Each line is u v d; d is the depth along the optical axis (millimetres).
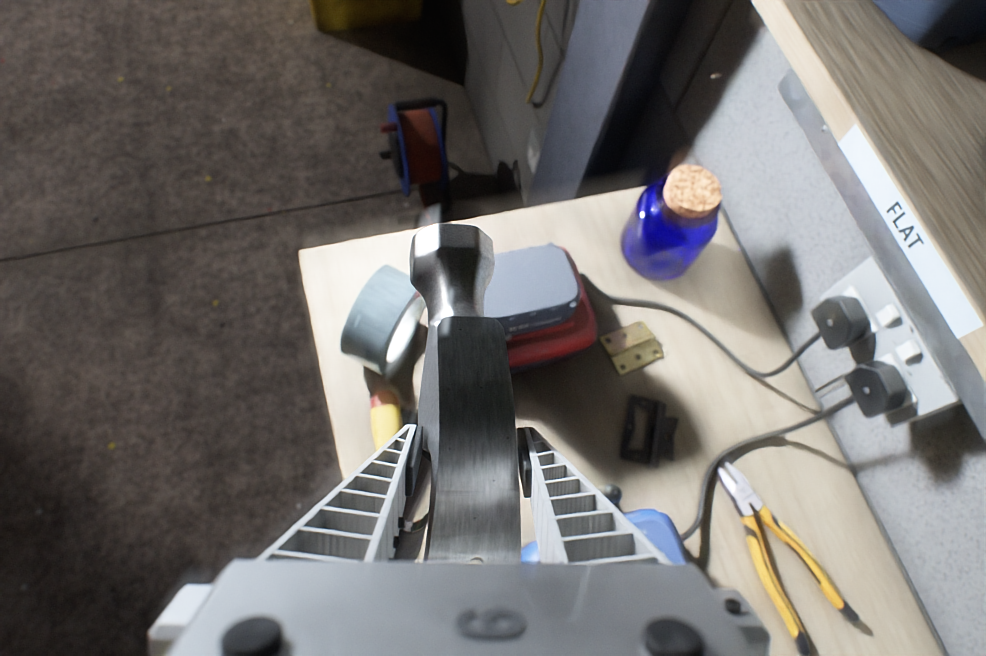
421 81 2103
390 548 138
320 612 70
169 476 1510
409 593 74
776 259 799
